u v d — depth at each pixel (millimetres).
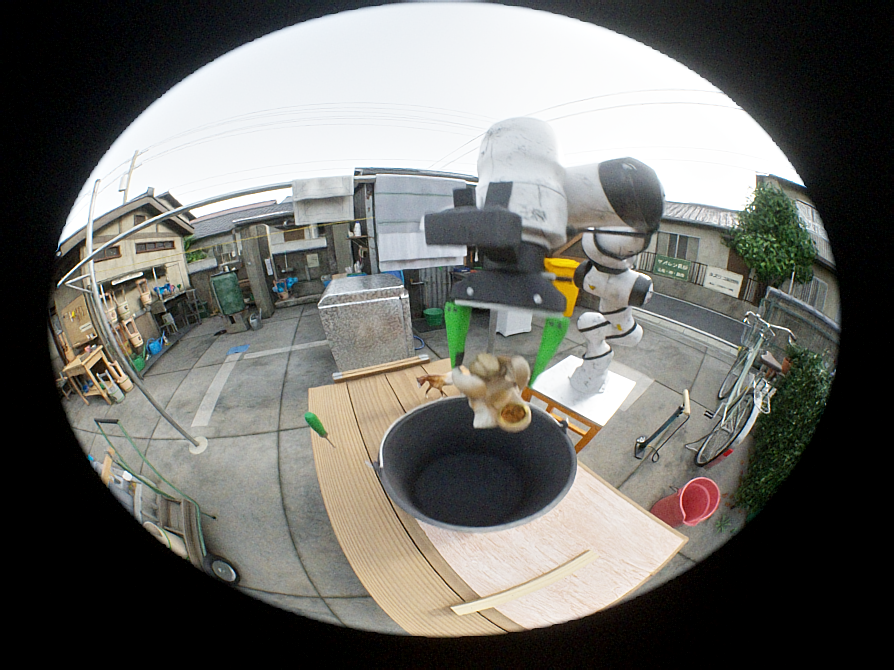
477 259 3236
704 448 651
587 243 373
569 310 3248
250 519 453
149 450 485
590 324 731
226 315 2664
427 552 220
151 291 1932
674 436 930
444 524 167
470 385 167
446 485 405
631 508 238
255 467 848
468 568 171
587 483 360
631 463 856
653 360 1932
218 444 920
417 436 397
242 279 3945
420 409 384
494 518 303
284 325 3144
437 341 2620
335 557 385
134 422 618
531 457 380
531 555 188
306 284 4768
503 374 198
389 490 218
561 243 179
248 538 307
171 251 2461
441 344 2547
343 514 303
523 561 174
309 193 521
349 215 642
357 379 844
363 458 485
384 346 1739
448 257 881
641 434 1060
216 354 2154
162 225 1944
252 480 742
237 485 659
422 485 404
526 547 213
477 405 232
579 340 2527
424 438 417
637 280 411
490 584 117
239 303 2777
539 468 343
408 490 338
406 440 368
